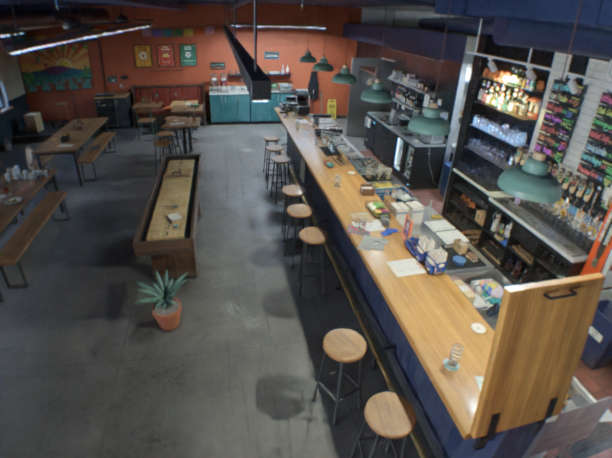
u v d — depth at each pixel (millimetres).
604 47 2314
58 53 9580
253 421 3063
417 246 3339
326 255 5271
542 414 1949
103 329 3867
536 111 4513
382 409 2378
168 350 3681
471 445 2354
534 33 2337
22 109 9705
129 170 7730
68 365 3425
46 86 9900
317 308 4320
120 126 10417
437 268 3105
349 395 3322
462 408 2049
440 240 3966
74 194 6662
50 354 3520
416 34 6819
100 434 2858
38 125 9324
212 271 4848
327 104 11802
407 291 2957
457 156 5918
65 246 5187
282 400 3254
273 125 11109
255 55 1185
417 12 9626
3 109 8788
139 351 3645
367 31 9090
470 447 2365
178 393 3258
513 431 2029
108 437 2843
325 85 11551
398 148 7808
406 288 2990
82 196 6601
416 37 6831
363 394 3335
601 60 3597
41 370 3344
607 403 2245
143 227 4263
